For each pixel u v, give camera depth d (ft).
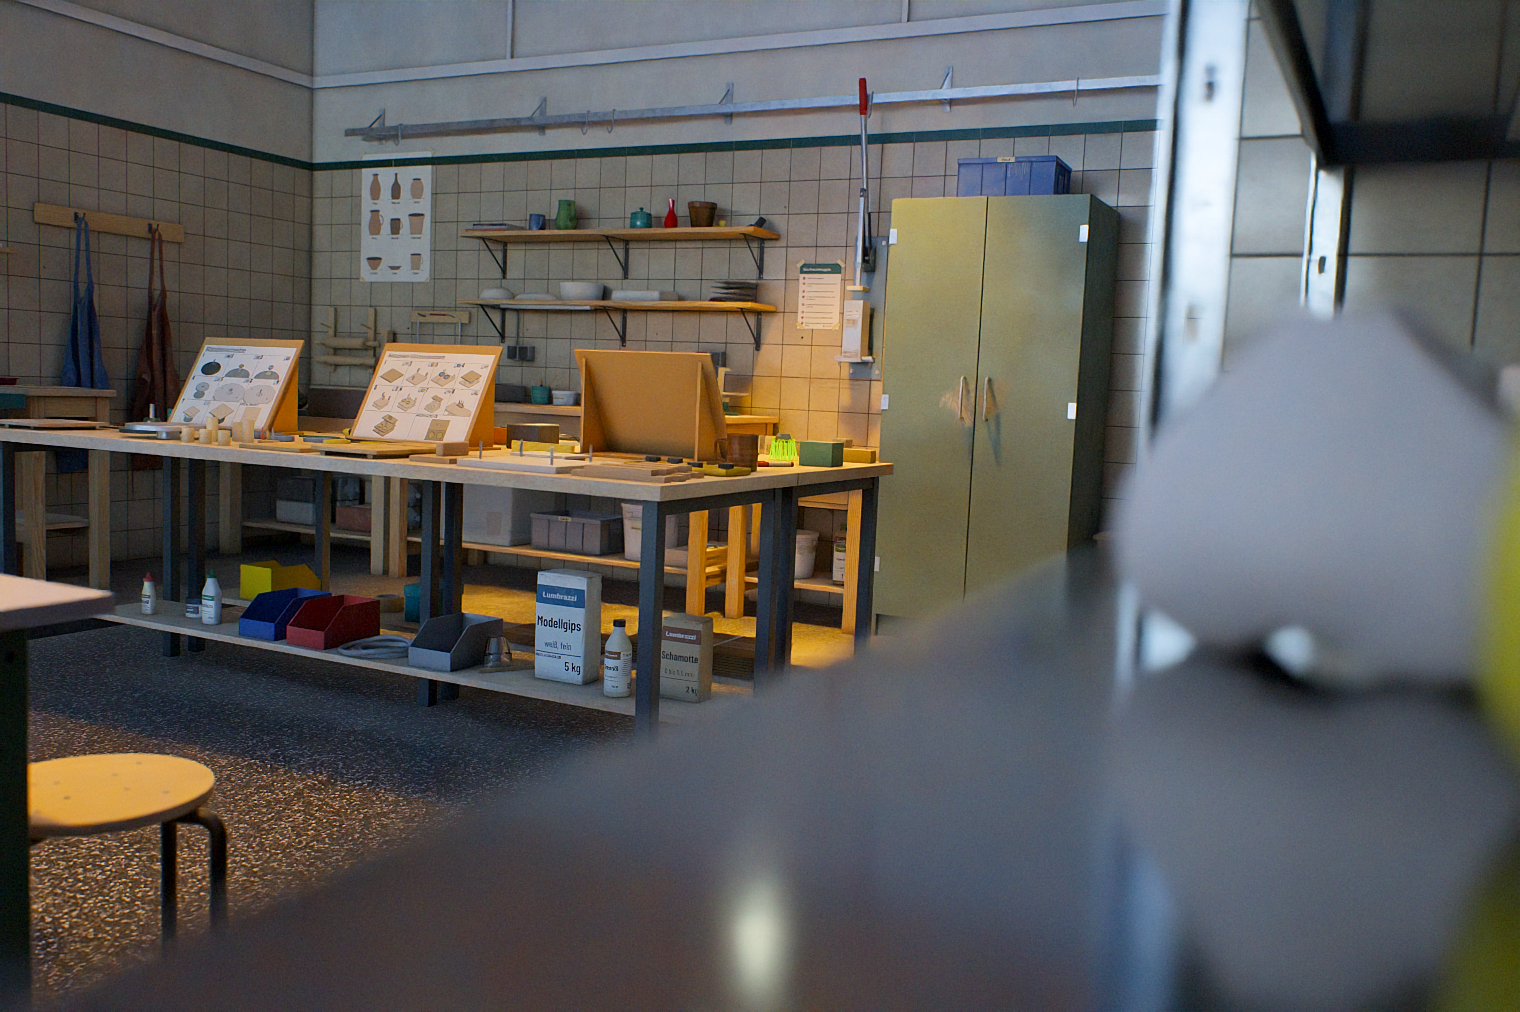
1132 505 1.241
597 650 11.530
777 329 20.045
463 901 0.566
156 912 7.863
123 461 21.149
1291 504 1.149
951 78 18.511
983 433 16.741
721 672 11.977
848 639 17.412
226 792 10.113
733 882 0.601
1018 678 1.063
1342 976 0.529
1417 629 1.090
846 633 17.770
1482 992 0.520
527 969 0.504
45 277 19.696
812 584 18.253
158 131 21.214
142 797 5.457
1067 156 17.860
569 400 21.336
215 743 11.399
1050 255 16.198
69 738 11.357
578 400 21.028
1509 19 3.537
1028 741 0.870
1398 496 1.095
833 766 0.792
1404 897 0.619
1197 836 0.693
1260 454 1.164
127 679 13.532
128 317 21.018
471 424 12.183
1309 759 0.856
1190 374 2.460
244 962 0.499
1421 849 0.688
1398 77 4.198
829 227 19.538
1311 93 4.461
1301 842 0.691
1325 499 1.131
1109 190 17.635
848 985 0.502
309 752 11.255
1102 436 17.670
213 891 5.514
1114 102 17.527
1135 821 0.713
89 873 8.411
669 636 10.972
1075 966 0.528
